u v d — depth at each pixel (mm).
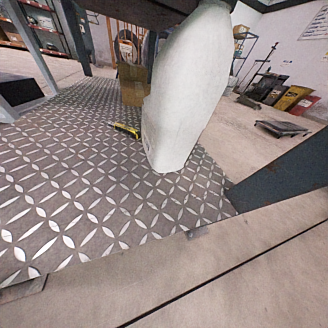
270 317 319
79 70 2506
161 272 347
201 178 287
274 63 3859
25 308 262
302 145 138
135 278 328
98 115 445
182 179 273
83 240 157
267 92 4116
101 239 161
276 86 3537
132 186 234
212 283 349
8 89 493
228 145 1071
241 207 225
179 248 401
